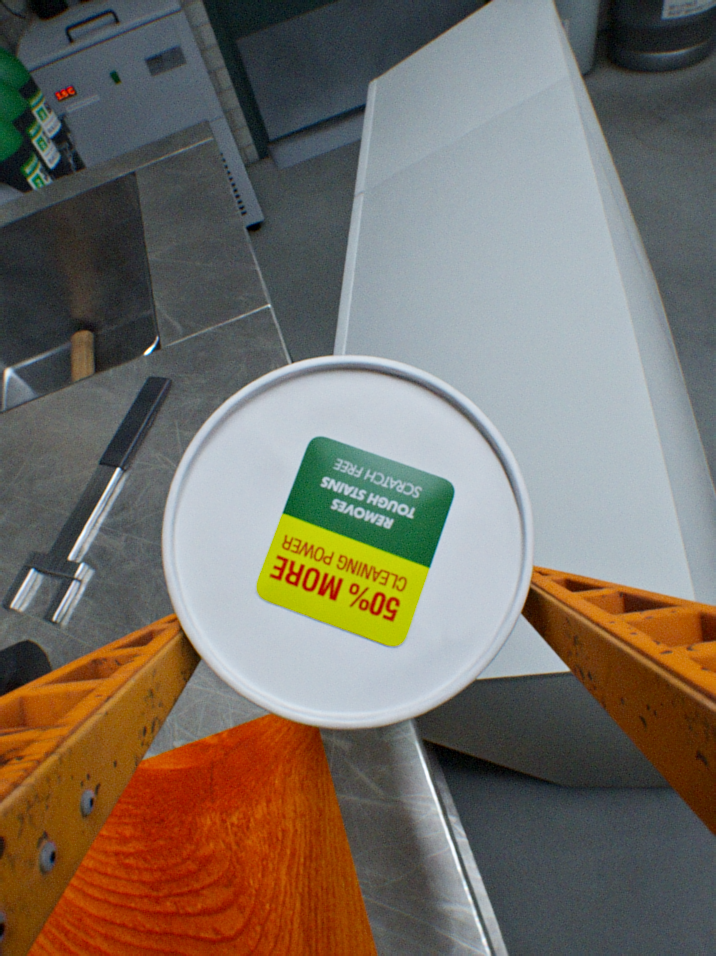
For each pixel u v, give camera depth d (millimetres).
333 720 103
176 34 1655
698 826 990
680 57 2167
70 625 420
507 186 742
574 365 551
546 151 731
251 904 304
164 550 107
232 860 317
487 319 648
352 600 107
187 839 327
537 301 617
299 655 106
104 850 333
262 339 536
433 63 1043
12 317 869
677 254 1697
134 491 474
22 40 1751
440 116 932
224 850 320
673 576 414
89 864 331
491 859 1031
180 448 487
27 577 443
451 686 103
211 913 305
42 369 911
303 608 107
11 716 80
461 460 111
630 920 943
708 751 56
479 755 809
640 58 2209
